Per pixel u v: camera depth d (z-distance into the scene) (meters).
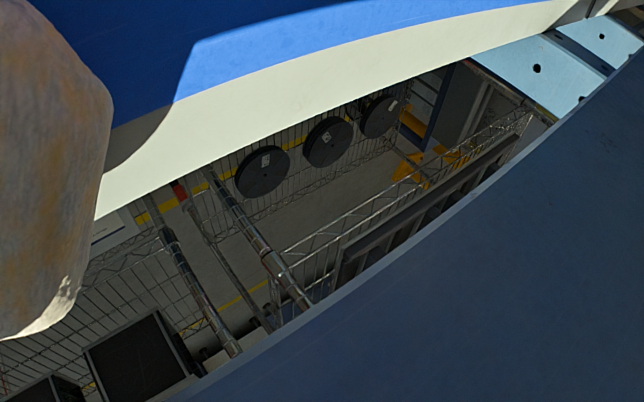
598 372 0.067
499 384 0.066
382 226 0.658
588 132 0.125
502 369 0.068
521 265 0.084
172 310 1.893
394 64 0.169
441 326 0.073
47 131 0.052
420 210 0.690
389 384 0.065
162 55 0.092
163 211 1.354
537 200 0.098
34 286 0.063
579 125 0.127
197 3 0.088
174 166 0.126
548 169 0.107
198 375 0.831
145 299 1.657
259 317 1.015
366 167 2.213
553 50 0.259
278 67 0.126
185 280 0.622
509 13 0.205
